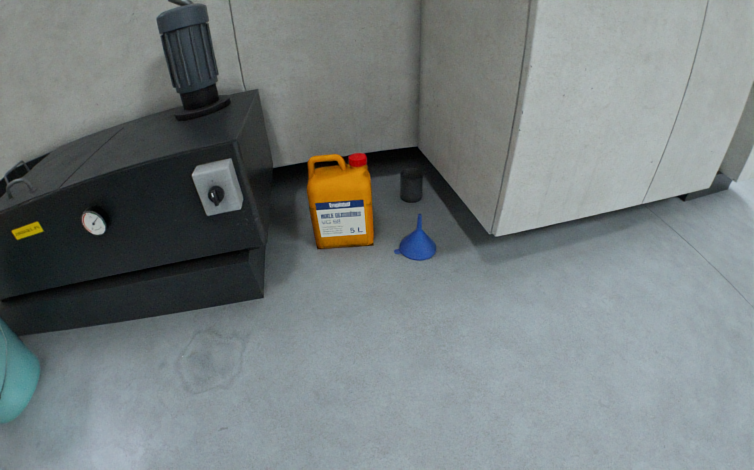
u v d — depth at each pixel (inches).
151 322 29.53
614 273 33.97
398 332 29.43
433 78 36.86
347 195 33.87
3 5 15.84
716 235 38.96
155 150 22.21
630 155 28.82
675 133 28.74
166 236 25.28
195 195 23.90
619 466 17.71
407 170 46.07
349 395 24.59
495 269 35.43
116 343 26.94
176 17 21.84
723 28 20.24
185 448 19.89
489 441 21.09
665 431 18.84
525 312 30.55
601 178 29.73
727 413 18.06
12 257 19.96
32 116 26.28
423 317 30.70
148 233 24.48
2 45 18.69
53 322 26.03
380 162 56.39
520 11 18.89
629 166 29.89
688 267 33.76
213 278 29.26
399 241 39.57
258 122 33.32
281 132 41.26
